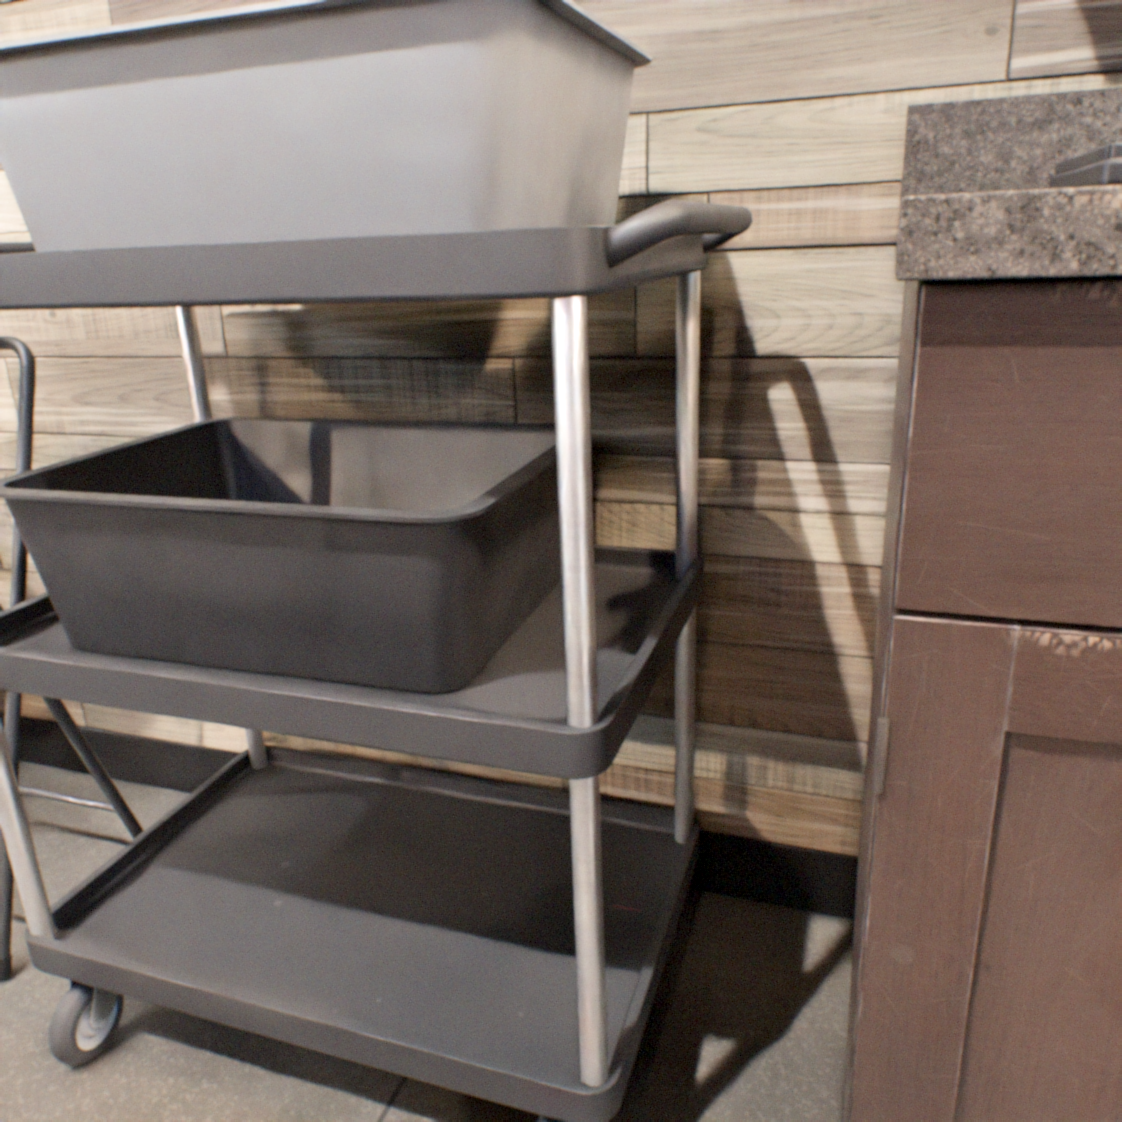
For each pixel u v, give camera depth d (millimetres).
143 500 827
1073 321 453
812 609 1148
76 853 1483
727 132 1011
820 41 955
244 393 1329
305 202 712
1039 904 564
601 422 1163
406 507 1154
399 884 1156
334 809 1316
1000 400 475
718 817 1291
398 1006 970
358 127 672
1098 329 451
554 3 660
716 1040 1089
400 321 1212
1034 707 519
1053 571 493
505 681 858
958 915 576
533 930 1069
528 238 602
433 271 631
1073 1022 582
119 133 738
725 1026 1107
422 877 1167
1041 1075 601
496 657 908
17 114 761
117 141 742
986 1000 597
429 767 1435
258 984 1008
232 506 794
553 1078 850
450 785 1337
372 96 659
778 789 1247
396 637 818
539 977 1000
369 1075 1063
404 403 1248
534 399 1183
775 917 1279
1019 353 465
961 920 576
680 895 1095
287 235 729
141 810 1591
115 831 1536
